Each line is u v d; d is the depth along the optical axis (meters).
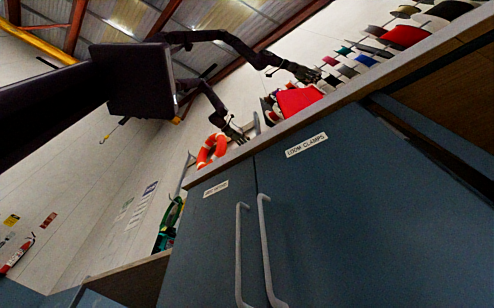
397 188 0.258
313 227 0.296
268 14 3.424
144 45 0.563
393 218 0.239
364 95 0.431
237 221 0.374
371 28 1.249
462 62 0.370
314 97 0.672
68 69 0.537
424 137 0.447
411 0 1.370
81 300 1.582
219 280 0.342
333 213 0.290
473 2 0.863
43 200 2.872
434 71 0.376
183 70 4.915
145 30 4.508
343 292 0.223
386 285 0.205
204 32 0.877
